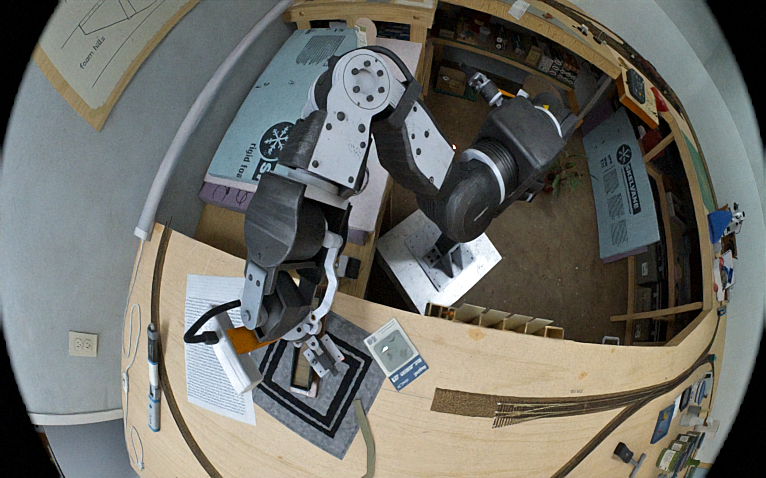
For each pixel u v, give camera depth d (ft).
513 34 4.326
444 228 1.068
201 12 1.396
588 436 1.062
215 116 2.310
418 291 3.304
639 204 3.573
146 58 1.061
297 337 0.866
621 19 2.385
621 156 4.175
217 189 2.347
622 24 2.486
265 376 1.308
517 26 4.585
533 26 2.653
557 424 1.143
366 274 2.339
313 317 0.813
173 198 1.995
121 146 1.154
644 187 3.404
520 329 1.750
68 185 0.636
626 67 2.331
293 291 0.728
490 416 1.204
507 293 4.737
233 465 1.110
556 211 5.194
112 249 1.241
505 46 4.245
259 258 0.609
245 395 1.266
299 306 0.703
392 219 5.230
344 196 0.740
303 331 0.879
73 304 0.730
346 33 2.818
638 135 3.722
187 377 1.288
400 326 1.383
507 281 4.804
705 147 1.788
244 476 1.088
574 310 4.532
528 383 1.257
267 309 0.670
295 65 2.651
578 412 1.127
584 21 2.669
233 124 2.424
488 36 4.548
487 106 6.073
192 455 1.091
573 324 4.446
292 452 1.176
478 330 1.372
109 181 1.106
